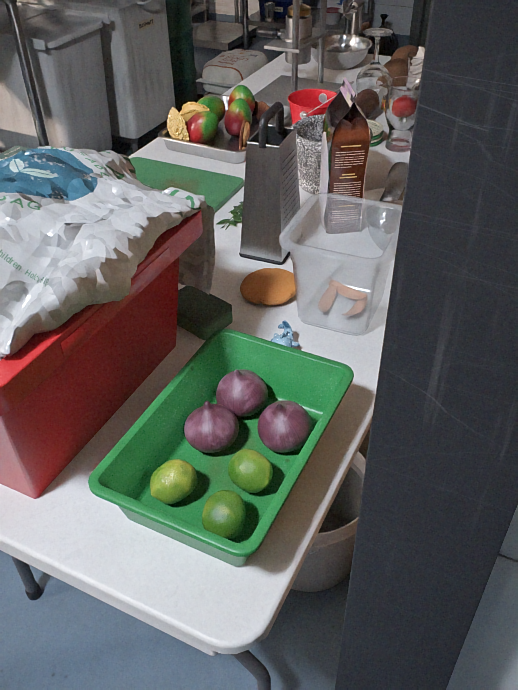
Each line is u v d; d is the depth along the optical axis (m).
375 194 1.332
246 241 1.138
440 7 0.268
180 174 1.387
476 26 0.266
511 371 0.356
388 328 0.376
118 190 0.755
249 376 0.842
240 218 1.248
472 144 0.294
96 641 1.389
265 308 1.042
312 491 0.768
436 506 0.448
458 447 0.407
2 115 2.784
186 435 0.796
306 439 0.794
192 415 0.800
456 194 0.311
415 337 0.372
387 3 4.355
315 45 1.979
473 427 0.392
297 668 1.341
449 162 0.304
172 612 0.657
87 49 2.662
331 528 1.589
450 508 0.443
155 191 0.848
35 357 0.622
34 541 0.722
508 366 0.355
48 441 0.744
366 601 0.559
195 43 4.500
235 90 1.572
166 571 0.692
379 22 4.445
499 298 0.333
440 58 0.279
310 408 0.866
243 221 1.118
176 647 1.377
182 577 0.686
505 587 0.576
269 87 1.769
